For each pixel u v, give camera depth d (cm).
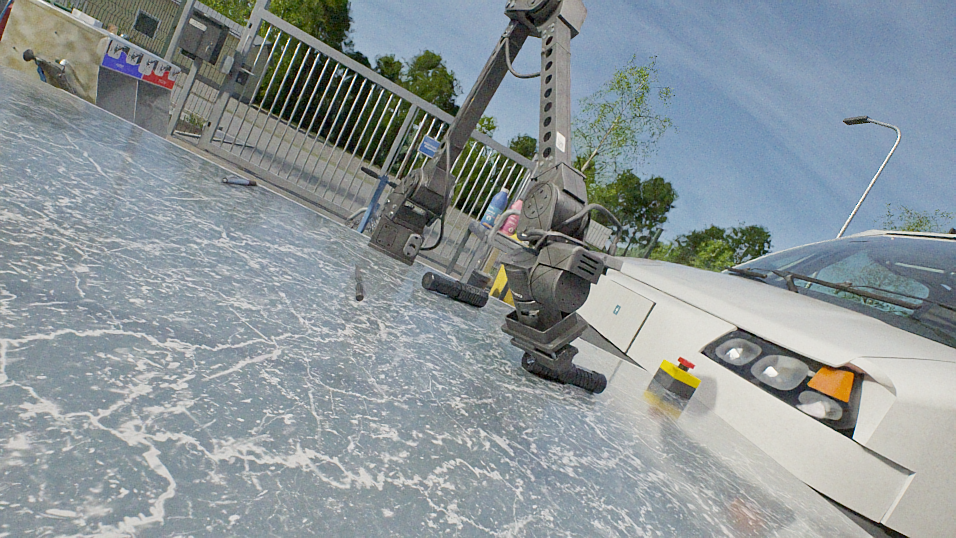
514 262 57.6
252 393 28.2
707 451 70.4
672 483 49.7
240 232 58.2
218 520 19.1
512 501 31.1
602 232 647.0
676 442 66.4
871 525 99.7
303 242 69.1
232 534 18.8
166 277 37.0
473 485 30.6
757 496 60.9
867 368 102.4
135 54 146.2
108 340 26.3
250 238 57.9
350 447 28.0
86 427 20.1
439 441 33.9
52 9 128.3
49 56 130.7
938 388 96.5
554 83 66.1
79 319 26.8
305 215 89.5
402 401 36.9
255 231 62.0
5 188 37.8
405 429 33.1
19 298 25.9
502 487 32.2
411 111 557.5
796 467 101.1
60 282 29.3
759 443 105.9
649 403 82.5
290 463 24.2
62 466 17.9
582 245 59.4
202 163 87.8
